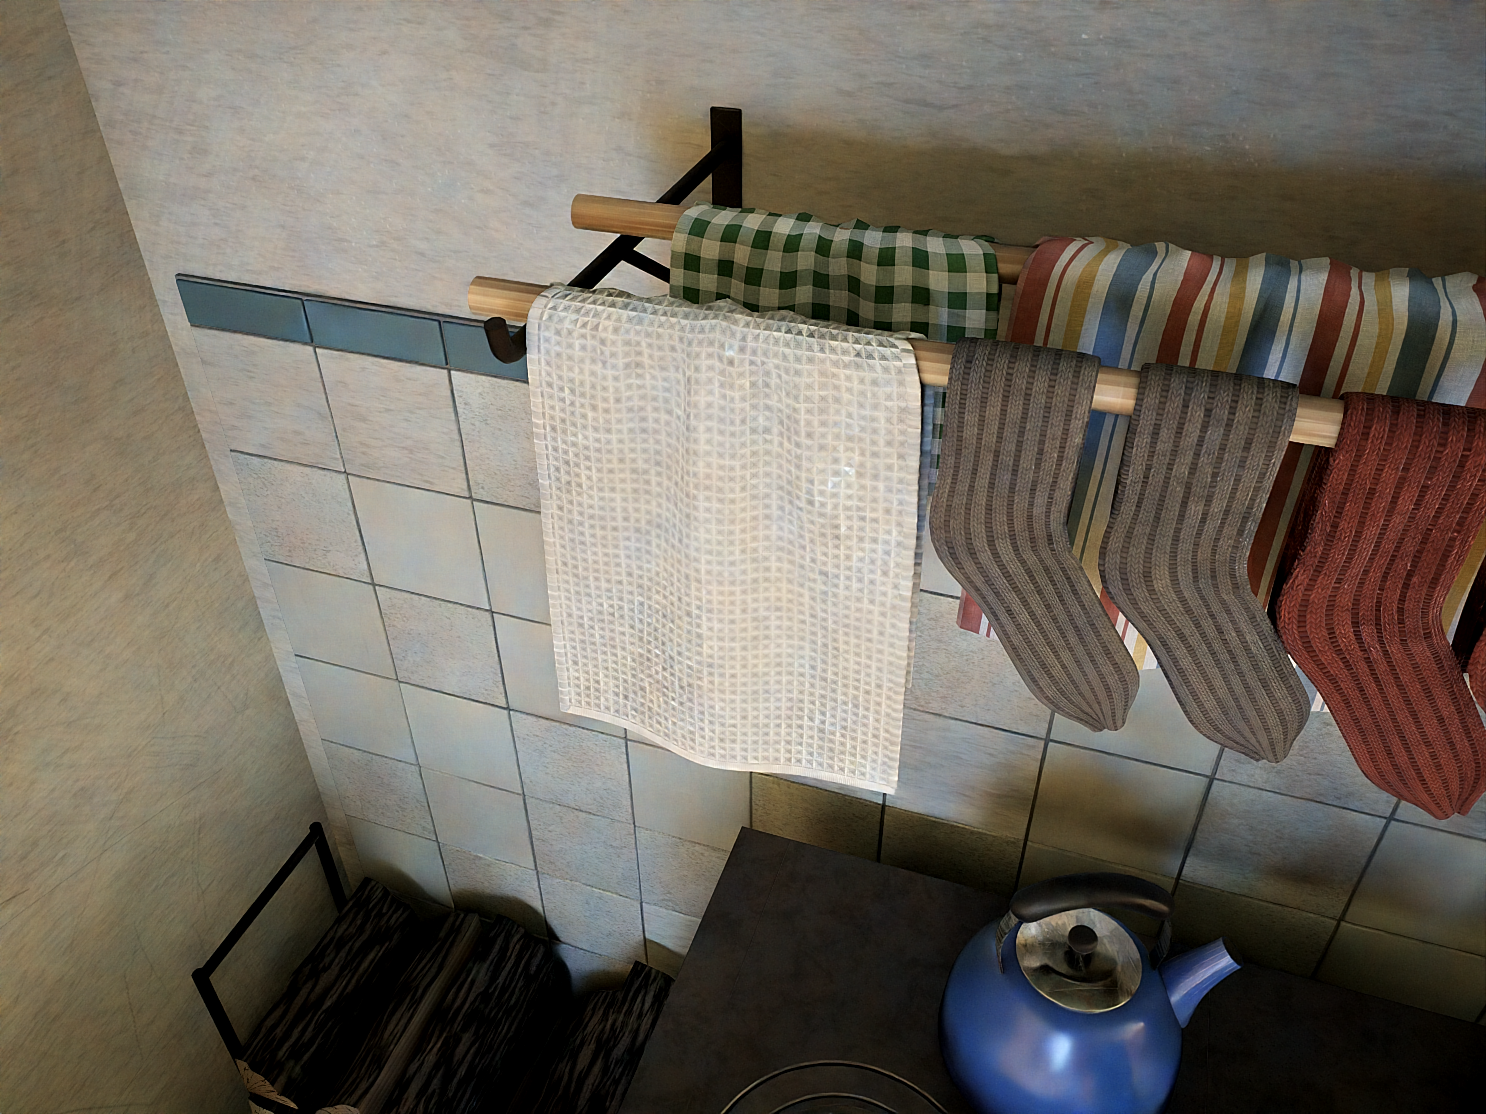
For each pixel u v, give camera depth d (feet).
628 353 2.062
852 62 2.752
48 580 3.754
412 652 4.546
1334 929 3.790
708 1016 3.437
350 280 3.629
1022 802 3.911
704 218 2.345
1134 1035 2.988
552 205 3.239
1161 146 2.633
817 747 2.465
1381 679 1.923
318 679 4.862
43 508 3.684
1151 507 1.883
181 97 3.446
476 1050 4.796
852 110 2.816
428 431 3.841
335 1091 4.679
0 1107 3.984
